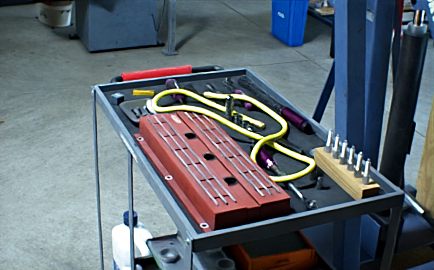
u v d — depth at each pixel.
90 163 3.217
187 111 1.640
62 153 3.293
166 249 1.619
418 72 2.015
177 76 1.937
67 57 4.526
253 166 1.397
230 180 1.370
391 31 2.160
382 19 2.127
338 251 1.938
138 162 1.506
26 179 3.049
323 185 1.456
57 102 3.844
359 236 1.914
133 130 1.654
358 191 1.391
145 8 4.606
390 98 4.138
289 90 4.168
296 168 1.519
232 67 4.484
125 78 1.933
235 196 1.295
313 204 1.352
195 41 4.941
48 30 5.049
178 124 1.581
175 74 1.992
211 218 1.258
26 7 5.608
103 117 3.689
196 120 1.596
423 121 3.849
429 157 2.819
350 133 1.758
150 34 4.707
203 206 1.287
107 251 2.593
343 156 1.461
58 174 3.106
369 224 2.289
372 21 2.127
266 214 1.293
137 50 4.707
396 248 2.321
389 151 2.150
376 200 1.374
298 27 4.873
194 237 1.223
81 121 3.631
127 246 1.962
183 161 1.401
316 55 4.792
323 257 1.753
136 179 3.103
